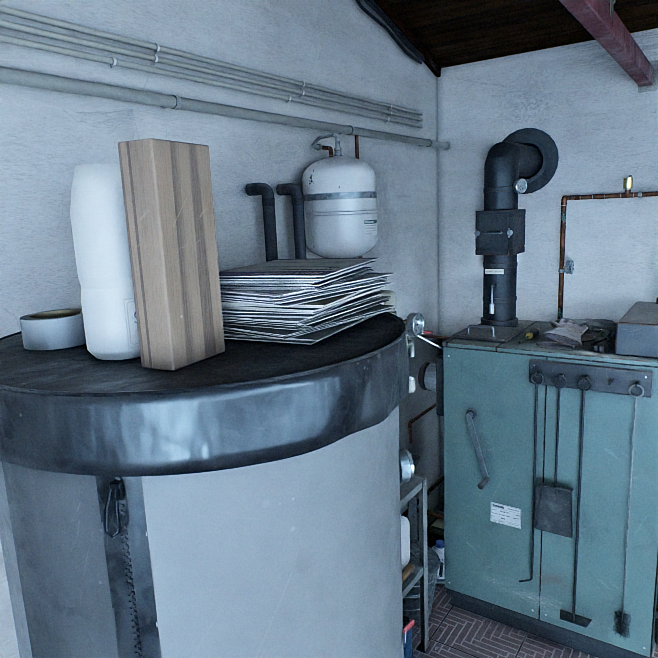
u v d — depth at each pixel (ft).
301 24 7.069
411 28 9.123
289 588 2.527
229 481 2.339
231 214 6.331
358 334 3.018
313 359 2.531
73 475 2.334
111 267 2.558
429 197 10.359
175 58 5.559
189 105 5.469
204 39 5.836
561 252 8.804
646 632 7.428
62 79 4.439
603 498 7.421
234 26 6.159
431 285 10.705
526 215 9.851
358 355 2.589
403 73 9.244
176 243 2.388
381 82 8.711
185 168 2.416
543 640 8.311
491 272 8.866
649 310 7.700
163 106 5.296
